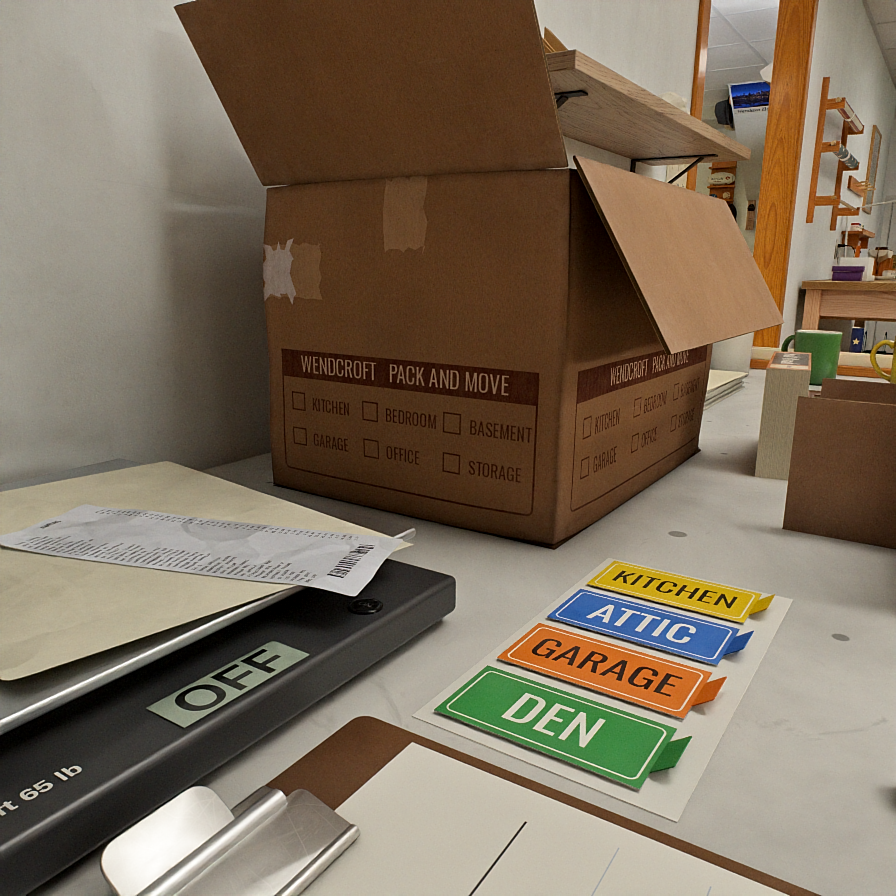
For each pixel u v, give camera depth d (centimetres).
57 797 26.0
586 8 140.4
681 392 79.0
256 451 87.1
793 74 308.1
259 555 42.0
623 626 44.8
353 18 50.8
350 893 25.4
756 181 660.6
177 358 76.4
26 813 25.2
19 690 28.9
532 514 58.0
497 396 57.7
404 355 61.8
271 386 70.9
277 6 52.8
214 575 39.4
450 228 57.1
